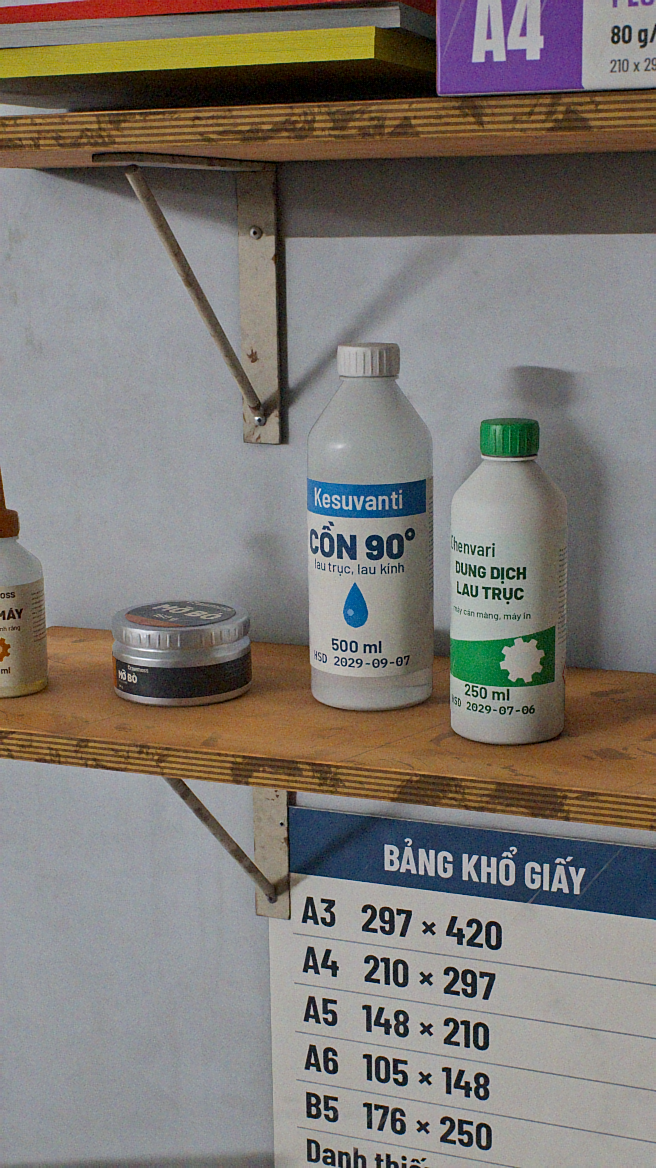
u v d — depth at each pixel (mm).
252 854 1117
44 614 969
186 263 921
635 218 944
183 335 1057
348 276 1011
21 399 1108
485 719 856
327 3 753
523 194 964
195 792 1122
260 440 1046
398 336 1008
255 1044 1147
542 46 722
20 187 1076
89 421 1093
